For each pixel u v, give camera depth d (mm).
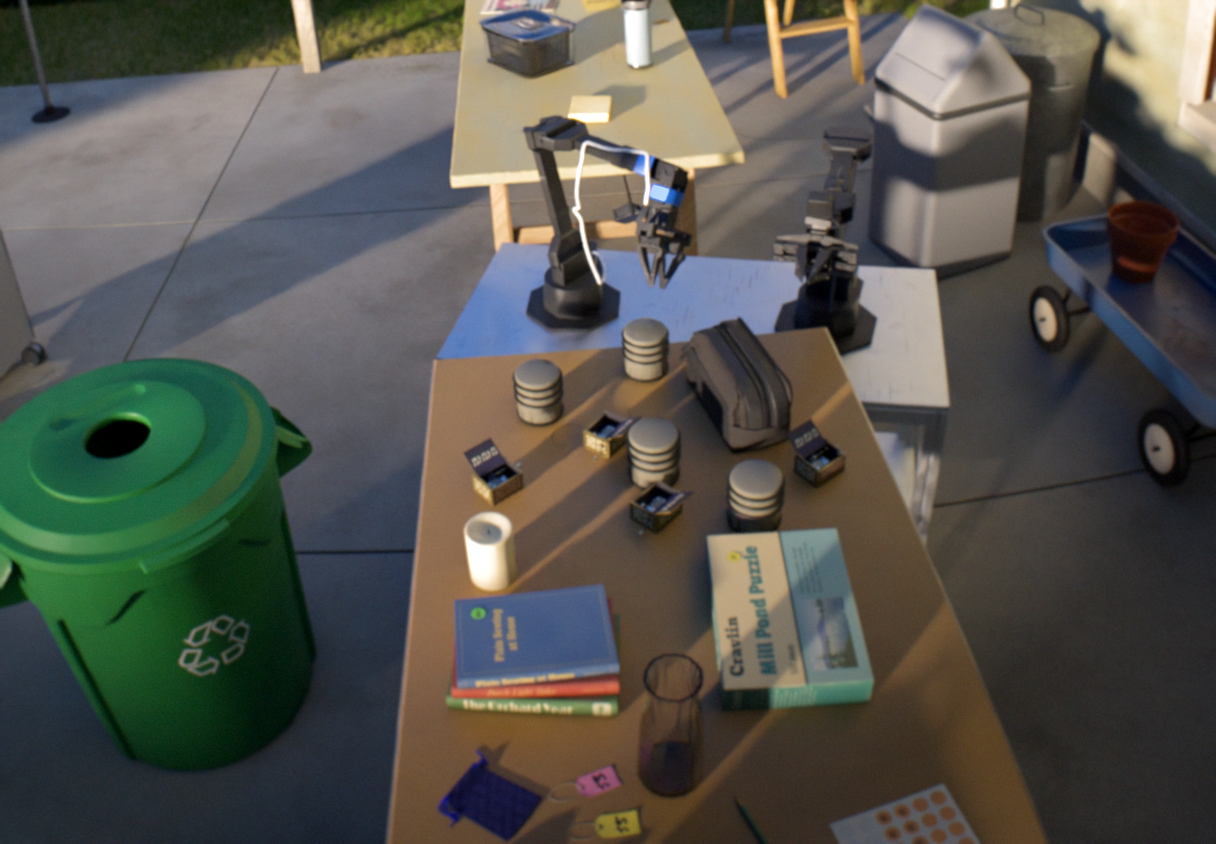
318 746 1864
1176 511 2064
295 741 1878
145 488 1673
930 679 1143
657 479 1551
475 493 1608
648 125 2833
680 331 2122
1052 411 2486
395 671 2036
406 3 6589
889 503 1452
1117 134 3298
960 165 3016
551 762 1123
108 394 1933
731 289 2242
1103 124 3393
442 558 1479
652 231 1835
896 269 2216
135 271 3803
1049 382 2596
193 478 1700
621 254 2441
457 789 1092
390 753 1836
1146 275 2545
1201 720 1549
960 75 2926
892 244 3283
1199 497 2084
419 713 1214
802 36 5334
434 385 1892
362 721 1917
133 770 1818
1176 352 2274
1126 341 2341
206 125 5095
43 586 1611
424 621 1365
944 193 3034
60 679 2049
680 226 3020
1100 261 2703
